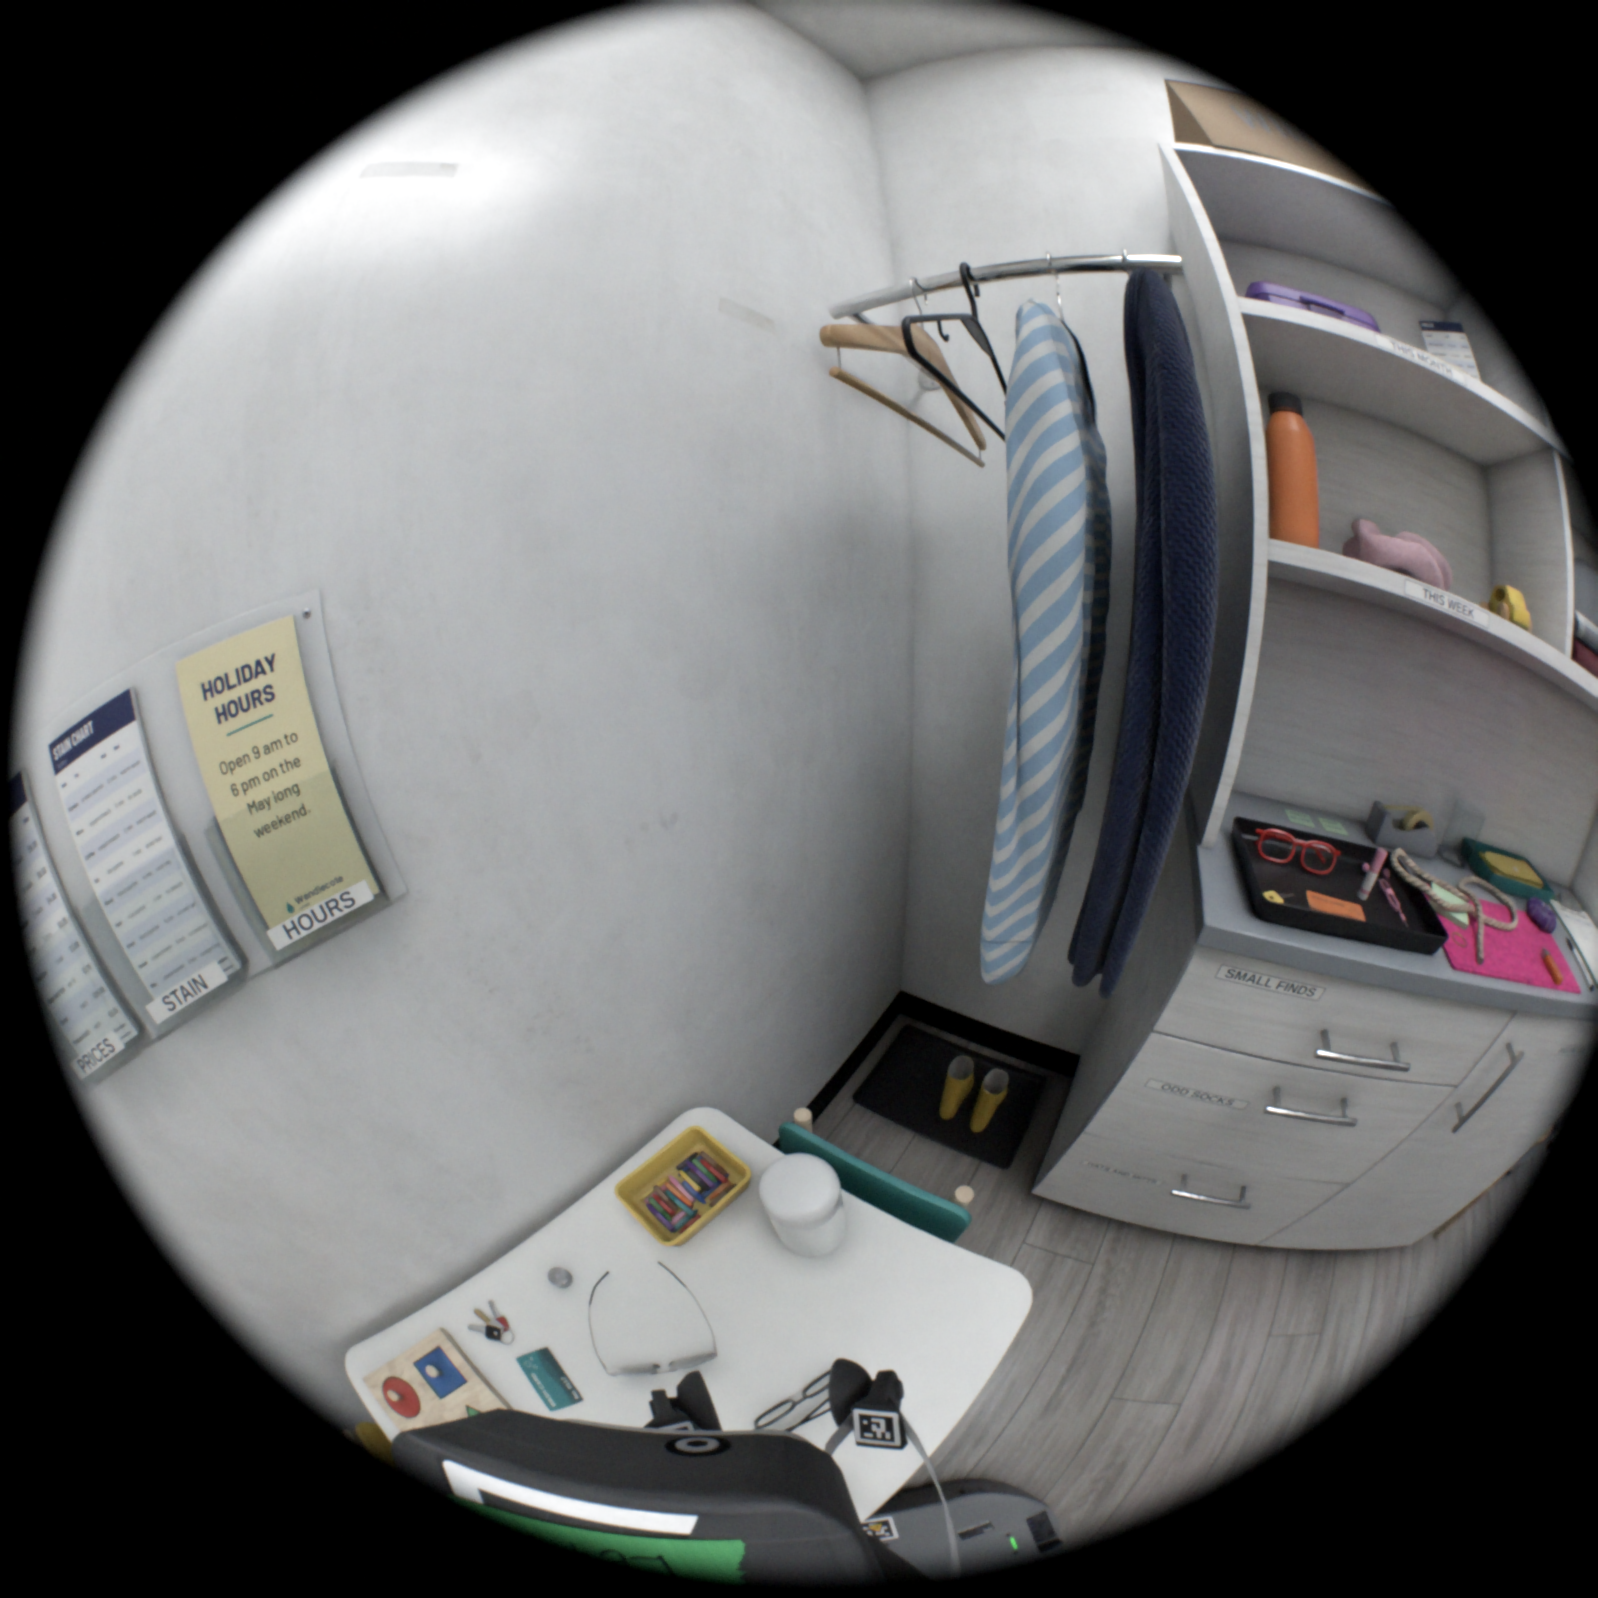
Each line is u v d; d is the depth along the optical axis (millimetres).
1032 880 383
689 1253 381
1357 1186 242
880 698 842
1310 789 536
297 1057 184
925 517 795
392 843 269
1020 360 219
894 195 464
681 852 531
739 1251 390
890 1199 472
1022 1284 317
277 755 176
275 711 170
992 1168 844
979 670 855
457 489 247
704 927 585
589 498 342
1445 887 271
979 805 958
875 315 575
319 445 143
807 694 665
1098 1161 567
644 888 494
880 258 535
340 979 229
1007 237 434
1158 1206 515
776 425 490
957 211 439
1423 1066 193
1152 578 243
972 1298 313
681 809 519
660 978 535
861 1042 1145
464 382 212
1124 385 493
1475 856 271
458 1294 237
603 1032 470
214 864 139
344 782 228
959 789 973
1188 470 188
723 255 327
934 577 834
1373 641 393
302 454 135
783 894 717
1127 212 284
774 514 531
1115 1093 509
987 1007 1140
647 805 478
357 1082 230
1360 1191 235
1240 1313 281
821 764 730
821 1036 942
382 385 160
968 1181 823
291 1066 177
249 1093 132
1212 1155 428
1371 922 265
